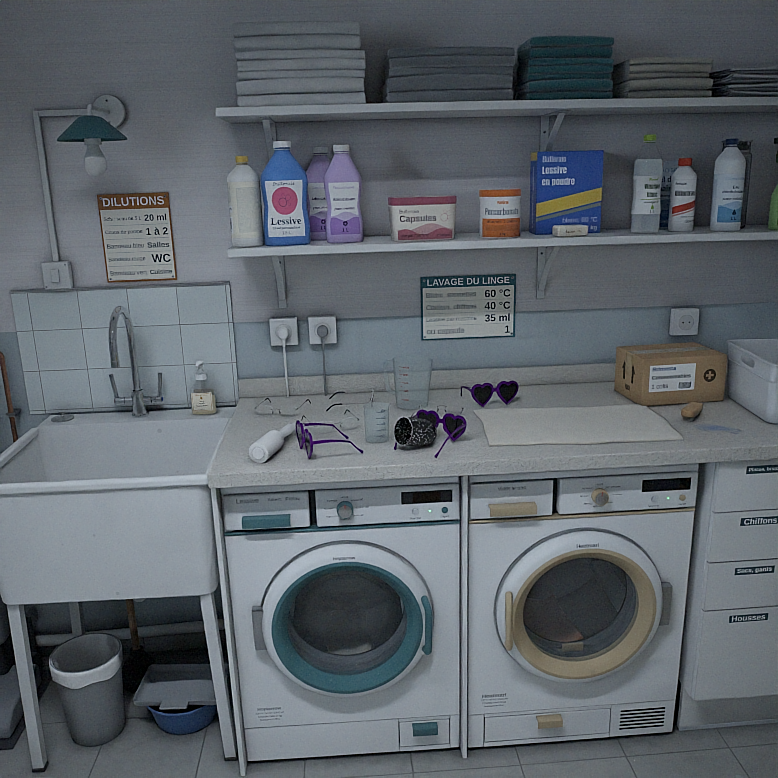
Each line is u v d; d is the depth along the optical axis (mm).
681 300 2456
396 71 1983
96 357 2379
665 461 1885
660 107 2054
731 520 1965
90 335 2359
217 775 2103
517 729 2151
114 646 2287
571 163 2171
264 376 2436
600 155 2167
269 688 2066
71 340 2359
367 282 2376
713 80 2162
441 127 2263
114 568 1947
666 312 2463
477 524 1965
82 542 1917
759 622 2057
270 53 1940
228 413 2381
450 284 2389
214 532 1968
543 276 2361
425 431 1919
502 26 2197
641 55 2242
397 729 2132
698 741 2172
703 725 2218
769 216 2204
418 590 1964
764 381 2046
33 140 2199
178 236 2301
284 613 1964
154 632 2591
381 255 2355
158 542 1931
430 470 1851
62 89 2167
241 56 1936
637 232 2217
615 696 2140
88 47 2141
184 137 2224
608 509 1973
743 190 2156
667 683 2140
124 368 2394
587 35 2218
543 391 2411
